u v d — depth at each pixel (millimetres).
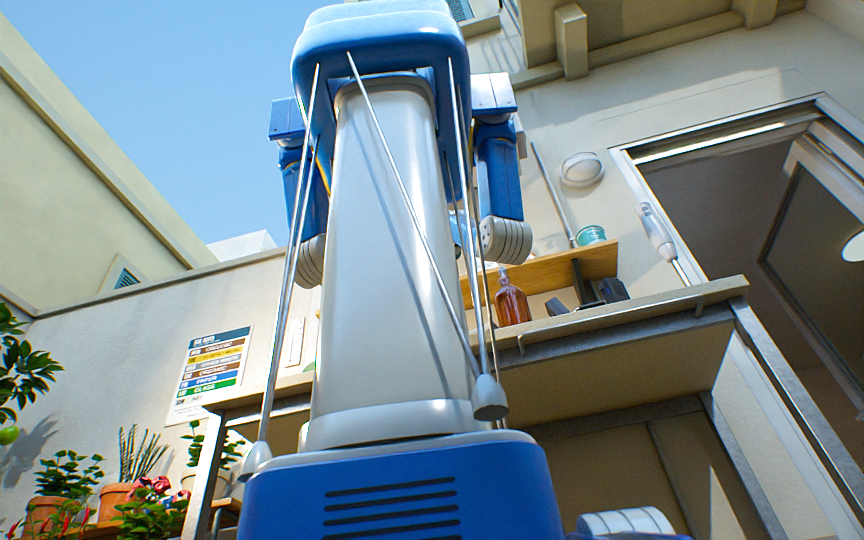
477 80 1105
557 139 2518
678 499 1318
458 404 408
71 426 2070
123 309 2505
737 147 2386
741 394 1472
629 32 2896
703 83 2515
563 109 2679
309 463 381
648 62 2770
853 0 2397
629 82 2688
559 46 2834
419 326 468
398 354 448
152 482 1348
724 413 1449
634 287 1815
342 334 472
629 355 1252
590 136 2465
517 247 981
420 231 495
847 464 842
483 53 3355
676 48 2791
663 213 2031
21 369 1969
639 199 2108
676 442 1431
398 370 436
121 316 2472
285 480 369
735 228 3772
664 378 1362
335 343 467
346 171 659
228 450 1682
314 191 1042
